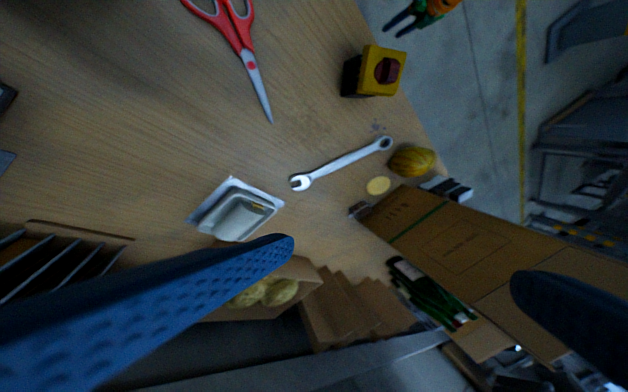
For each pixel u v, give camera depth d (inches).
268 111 11.61
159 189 12.41
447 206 16.12
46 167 9.83
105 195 11.54
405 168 16.28
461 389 34.22
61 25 7.44
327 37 10.59
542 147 79.82
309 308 19.97
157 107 9.91
